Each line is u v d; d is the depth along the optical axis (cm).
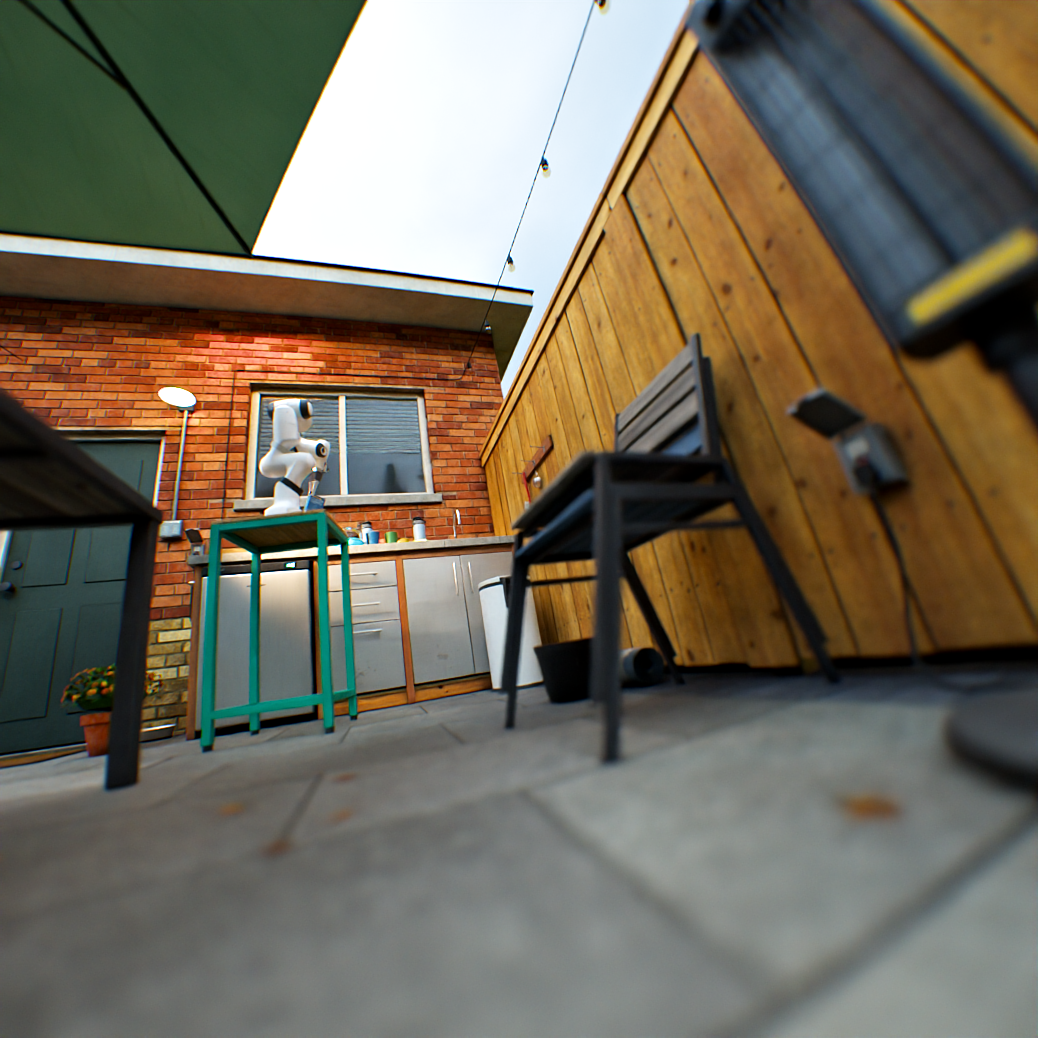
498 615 212.6
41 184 137.5
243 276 297.2
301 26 113.7
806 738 50.5
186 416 281.1
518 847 36.2
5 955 27.9
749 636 103.8
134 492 99.8
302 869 37.5
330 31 114.6
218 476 276.8
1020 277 32.3
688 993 18.0
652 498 76.5
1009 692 40.2
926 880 21.8
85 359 274.5
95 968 25.6
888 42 40.3
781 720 61.0
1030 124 52.0
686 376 108.0
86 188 141.9
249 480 289.1
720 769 46.3
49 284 271.2
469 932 25.2
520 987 20.1
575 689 124.7
